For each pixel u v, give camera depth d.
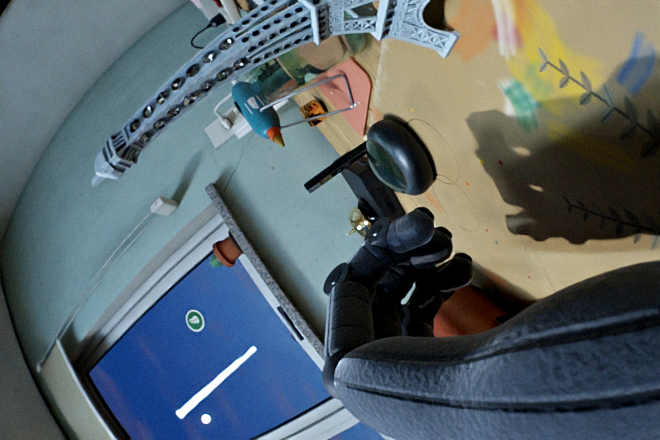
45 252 0.628
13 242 0.634
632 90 0.051
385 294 0.129
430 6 0.107
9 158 0.488
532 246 0.176
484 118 0.141
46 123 0.585
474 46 0.106
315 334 0.581
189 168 0.638
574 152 0.096
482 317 0.253
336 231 0.623
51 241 0.630
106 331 0.681
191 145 0.642
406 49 0.154
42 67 0.402
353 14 0.106
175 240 0.647
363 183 0.401
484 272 0.297
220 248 0.612
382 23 0.096
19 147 0.514
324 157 0.635
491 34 0.092
